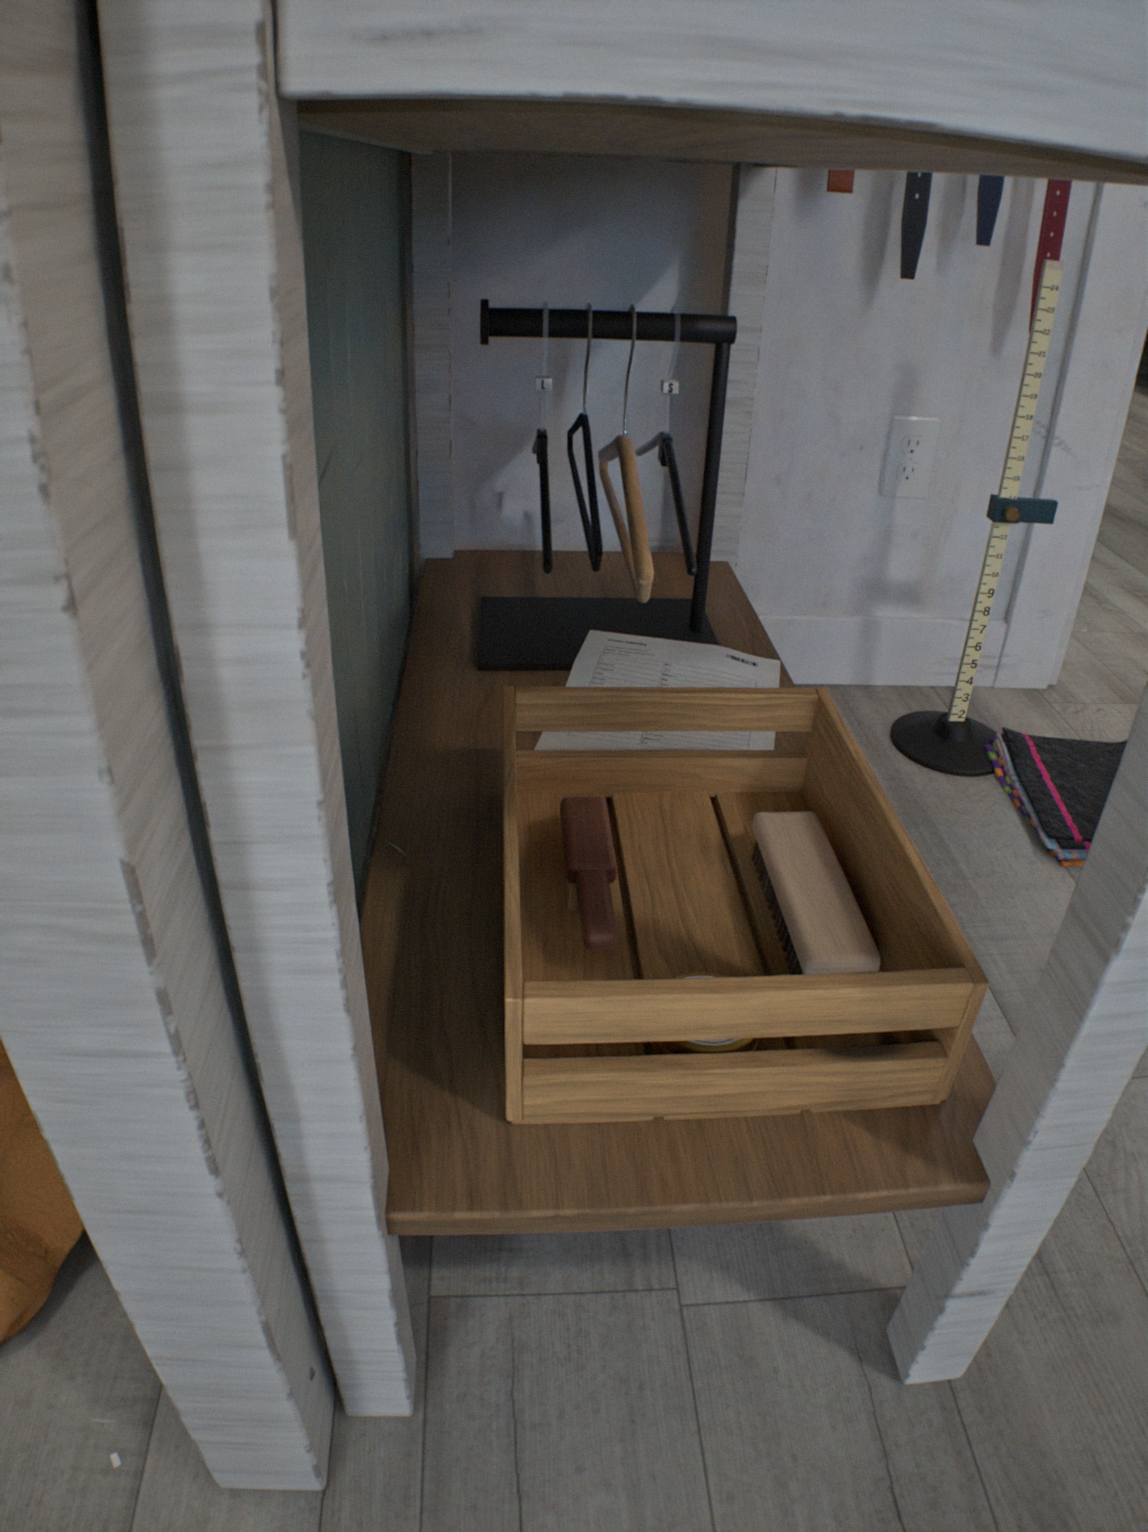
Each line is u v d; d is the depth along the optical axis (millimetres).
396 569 1161
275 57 243
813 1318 677
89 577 269
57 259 235
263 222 256
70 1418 584
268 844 362
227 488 294
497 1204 513
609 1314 679
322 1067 425
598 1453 593
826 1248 727
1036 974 991
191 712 332
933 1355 610
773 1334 667
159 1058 348
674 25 244
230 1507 548
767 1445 598
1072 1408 611
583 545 1404
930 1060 553
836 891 670
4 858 299
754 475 1365
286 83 246
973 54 250
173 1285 427
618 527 1040
